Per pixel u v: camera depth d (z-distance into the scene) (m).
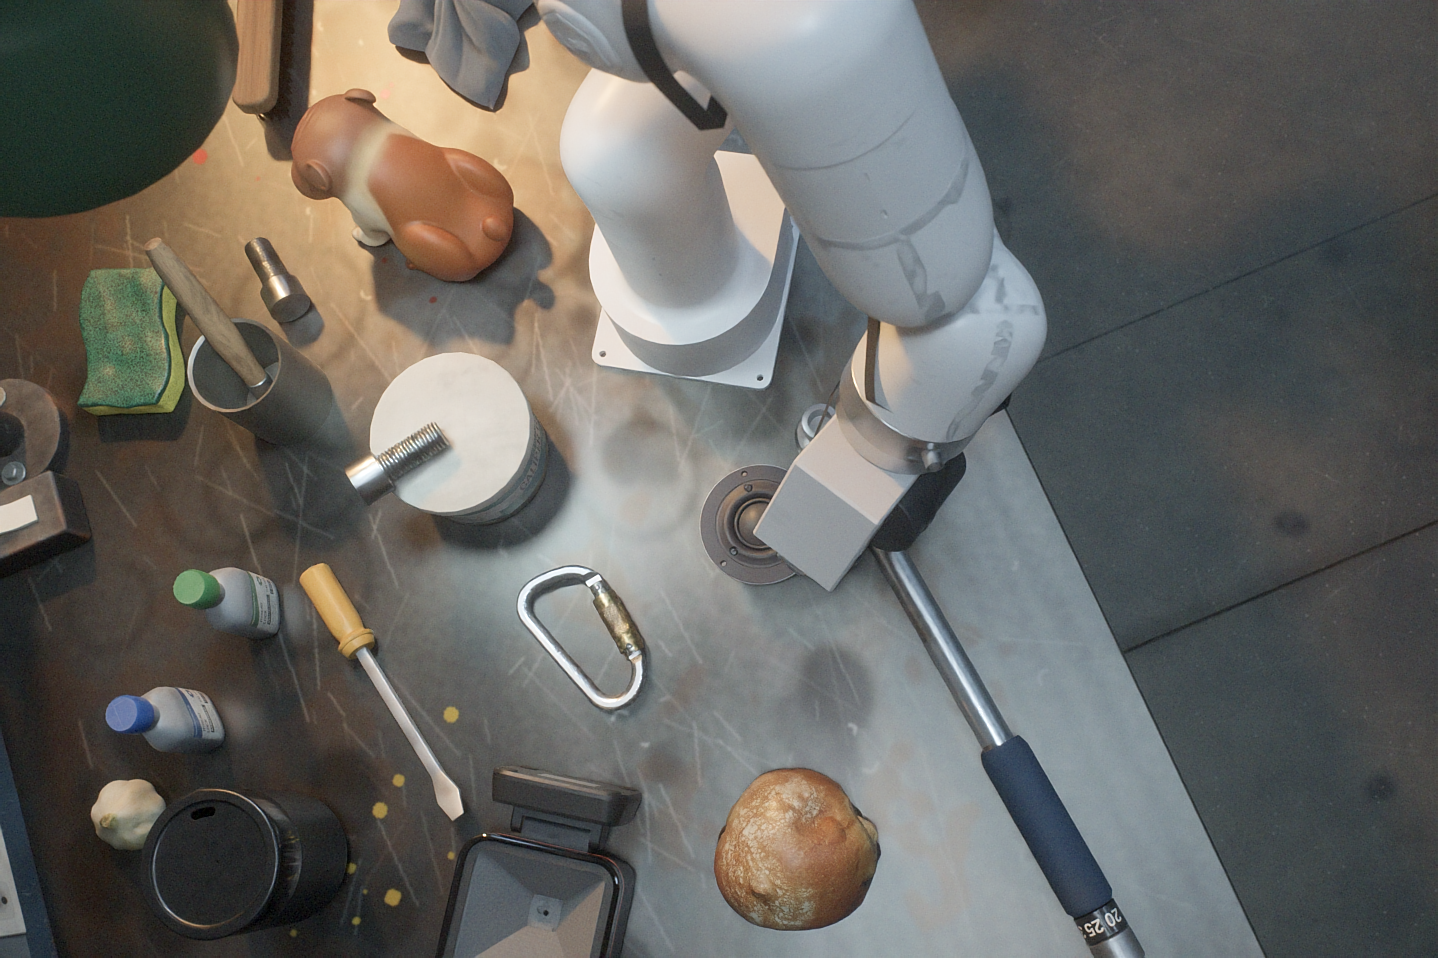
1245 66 1.913
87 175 0.502
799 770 0.868
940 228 0.555
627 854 0.897
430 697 0.939
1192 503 1.786
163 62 0.503
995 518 0.915
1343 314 1.816
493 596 0.949
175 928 0.805
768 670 0.912
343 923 0.912
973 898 0.863
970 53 1.973
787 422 0.949
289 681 0.955
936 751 0.886
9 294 1.056
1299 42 1.910
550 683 0.930
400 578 0.961
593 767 0.913
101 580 0.991
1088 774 0.870
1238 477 1.786
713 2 0.473
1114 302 1.861
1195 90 1.915
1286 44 1.912
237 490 0.993
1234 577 1.758
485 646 0.942
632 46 0.499
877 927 0.866
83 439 1.019
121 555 0.994
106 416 1.021
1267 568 1.755
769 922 0.838
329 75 1.062
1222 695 1.727
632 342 0.925
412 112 1.045
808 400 0.951
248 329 0.942
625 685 0.923
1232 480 1.786
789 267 0.969
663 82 0.511
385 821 0.924
